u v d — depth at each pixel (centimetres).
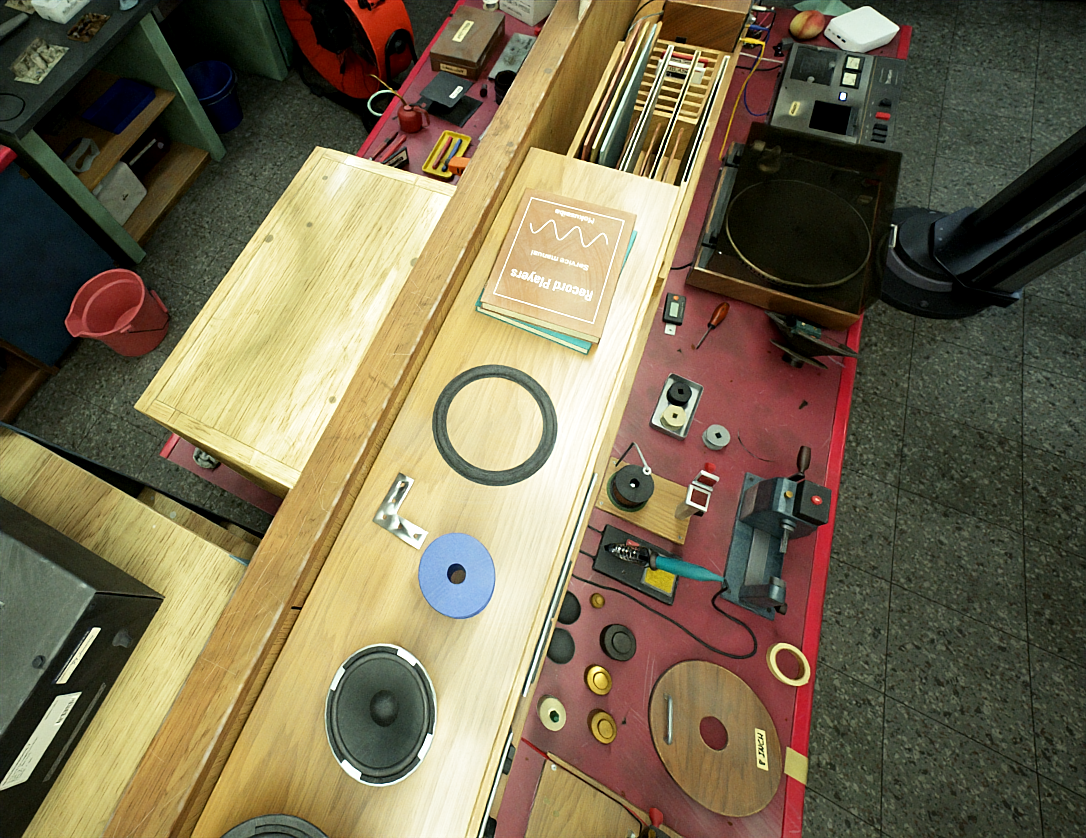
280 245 76.2
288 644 60.9
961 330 218.1
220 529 98.4
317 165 82.4
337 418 64.0
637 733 104.3
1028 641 173.6
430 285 70.9
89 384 244.7
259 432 64.1
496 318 76.6
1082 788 159.6
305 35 288.9
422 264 72.5
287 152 297.9
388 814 53.6
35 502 68.1
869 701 169.7
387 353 67.1
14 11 232.1
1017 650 172.9
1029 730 165.0
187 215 284.5
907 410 206.2
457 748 55.3
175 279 266.5
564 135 116.5
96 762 55.4
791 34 184.2
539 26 197.2
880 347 217.9
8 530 54.2
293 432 63.7
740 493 121.0
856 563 185.6
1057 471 193.5
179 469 222.8
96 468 91.4
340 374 66.5
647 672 108.3
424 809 53.5
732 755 100.1
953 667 171.9
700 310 142.0
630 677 108.2
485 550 56.9
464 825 52.8
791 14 188.5
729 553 115.1
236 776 56.1
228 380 67.6
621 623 112.3
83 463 88.5
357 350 67.7
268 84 325.0
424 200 77.4
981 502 190.8
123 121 252.1
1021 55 277.9
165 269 269.9
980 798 159.6
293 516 59.4
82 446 231.5
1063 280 223.8
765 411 128.8
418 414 71.5
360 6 242.2
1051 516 187.7
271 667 60.1
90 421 236.4
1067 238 183.1
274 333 70.0
